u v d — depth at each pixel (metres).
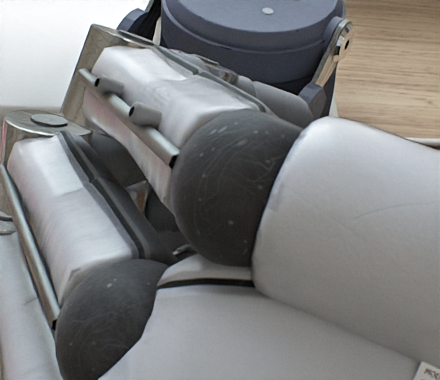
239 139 0.067
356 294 0.060
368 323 0.060
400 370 0.059
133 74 0.095
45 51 0.479
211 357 0.064
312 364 0.061
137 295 0.073
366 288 0.059
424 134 0.551
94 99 0.103
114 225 0.089
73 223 0.092
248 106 0.077
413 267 0.057
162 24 0.291
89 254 0.082
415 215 0.058
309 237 0.060
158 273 0.078
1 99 0.439
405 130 0.554
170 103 0.081
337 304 0.061
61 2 0.526
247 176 0.065
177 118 0.078
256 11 0.273
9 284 0.117
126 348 0.070
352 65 0.616
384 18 0.677
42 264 0.091
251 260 0.065
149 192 0.168
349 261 0.059
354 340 0.062
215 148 0.067
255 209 0.065
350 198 0.060
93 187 0.101
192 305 0.068
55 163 0.112
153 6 0.305
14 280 0.118
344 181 0.061
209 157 0.067
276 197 0.062
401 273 0.058
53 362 0.095
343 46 0.273
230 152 0.066
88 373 0.071
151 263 0.080
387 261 0.058
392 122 0.560
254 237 0.066
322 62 0.270
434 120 0.564
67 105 0.111
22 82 0.453
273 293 0.065
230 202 0.065
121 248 0.083
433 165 0.062
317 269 0.060
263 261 0.063
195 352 0.065
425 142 0.536
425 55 0.633
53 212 0.097
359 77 0.604
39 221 0.101
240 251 0.067
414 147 0.064
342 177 0.061
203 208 0.066
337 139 0.064
